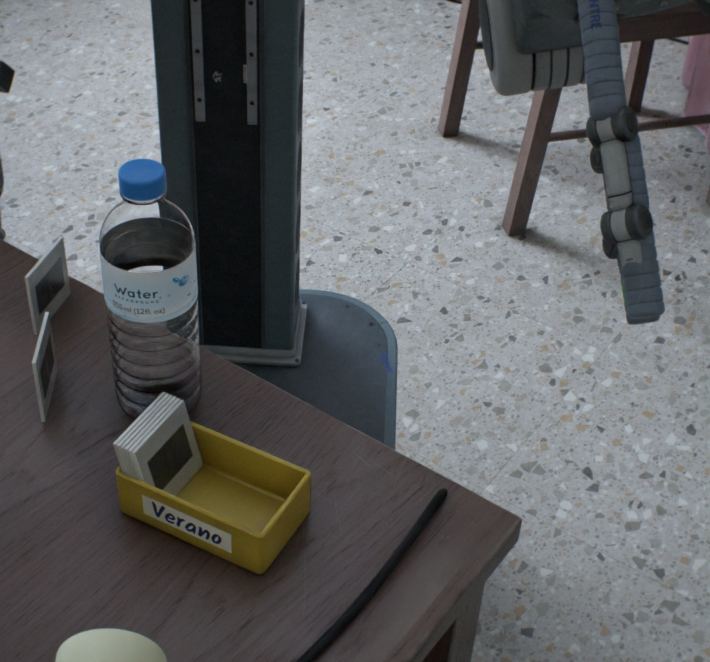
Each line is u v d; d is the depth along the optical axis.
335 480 0.744
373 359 1.623
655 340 2.088
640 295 0.511
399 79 2.765
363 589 0.681
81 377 0.805
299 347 1.624
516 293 2.172
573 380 1.999
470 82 2.770
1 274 0.886
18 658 0.636
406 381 1.979
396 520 0.721
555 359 2.038
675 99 2.751
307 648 0.649
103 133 2.528
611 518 1.770
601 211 2.387
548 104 2.137
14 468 0.740
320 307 1.703
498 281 2.197
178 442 0.716
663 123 2.251
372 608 0.671
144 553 0.694
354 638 0.655
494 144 2.564
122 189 0.675
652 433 1.911
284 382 1.580
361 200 2.379
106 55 2.791
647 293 0.511
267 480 0.723
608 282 2.209
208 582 0.680
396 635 0.658
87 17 2.936
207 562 0.691
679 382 2.007
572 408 1.947
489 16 0.833
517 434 1.895
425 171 2.471
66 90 2.659
